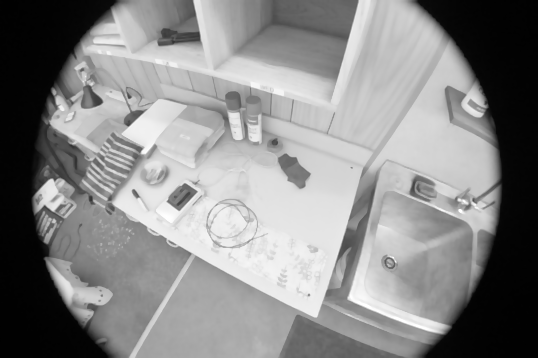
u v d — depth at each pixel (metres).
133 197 0.841
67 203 1.651
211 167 0.922
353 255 0.920
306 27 0.585
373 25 0.507
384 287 0.912
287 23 0.599
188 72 0.974
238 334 1.290
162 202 0.801
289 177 0.884
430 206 0.809
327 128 0.879
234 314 1.355
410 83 0.582
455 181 0.766
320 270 0.697
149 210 0.811
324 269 0.700
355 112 0.757
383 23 0.490
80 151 2.067
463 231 0.791
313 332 1.291
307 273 0.692
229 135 1.025
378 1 0.451
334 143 0.897
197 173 0.905
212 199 0.837
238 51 0.510
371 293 0.901
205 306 1.378
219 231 0.768
